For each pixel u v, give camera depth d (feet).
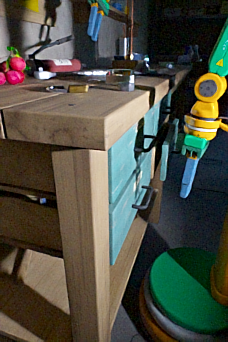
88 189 1.224
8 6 2.955
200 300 2.669
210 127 1.500
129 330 2.947
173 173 6.948
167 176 6.771
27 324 2.220
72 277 1.536
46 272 2.758
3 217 1.912
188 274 2.989
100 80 2.447
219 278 2.592
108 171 1.425
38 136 1.094
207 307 2.595
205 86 1.436
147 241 4.378
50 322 2.238
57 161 1.217
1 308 2.359
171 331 2.536
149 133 2.423
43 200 2.229
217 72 1.394
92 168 1.179
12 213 1.860
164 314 2.655
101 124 0.973
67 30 4.402
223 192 5.994
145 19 9.640
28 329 2.179
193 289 2.796
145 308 2.895
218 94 1.420
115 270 2.790
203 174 6.896
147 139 2.361
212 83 1.413
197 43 10.881
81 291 1.562
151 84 2.110
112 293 2.518
